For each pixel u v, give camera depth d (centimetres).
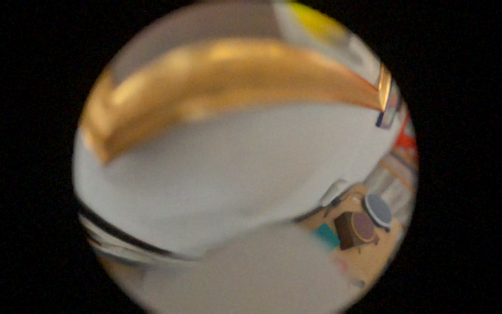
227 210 17.2
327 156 15.6
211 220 18.4
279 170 14.0
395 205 34.9
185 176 10.4
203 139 8.5
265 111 8.3
